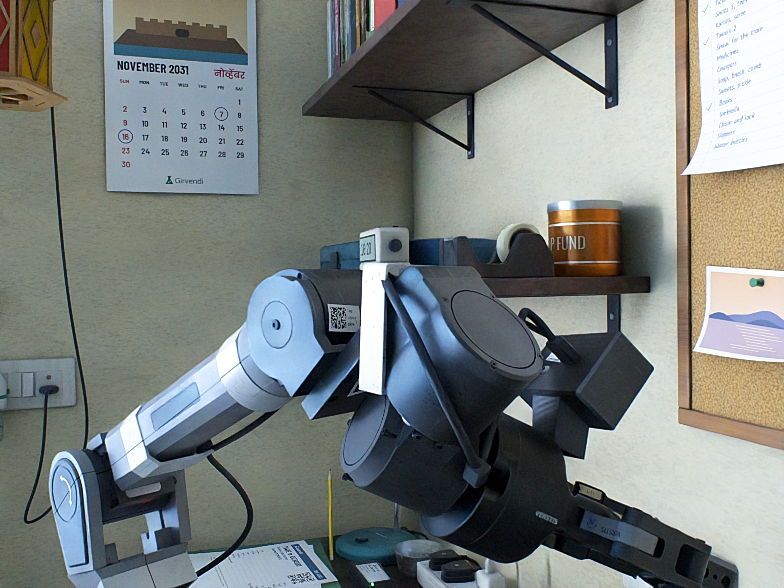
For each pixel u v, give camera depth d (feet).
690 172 2.475
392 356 1.185
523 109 3.761
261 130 4.888
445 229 4.719
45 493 4.487
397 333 1.177
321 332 1.265
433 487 1.219
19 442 4.438
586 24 3.132
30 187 4.445
